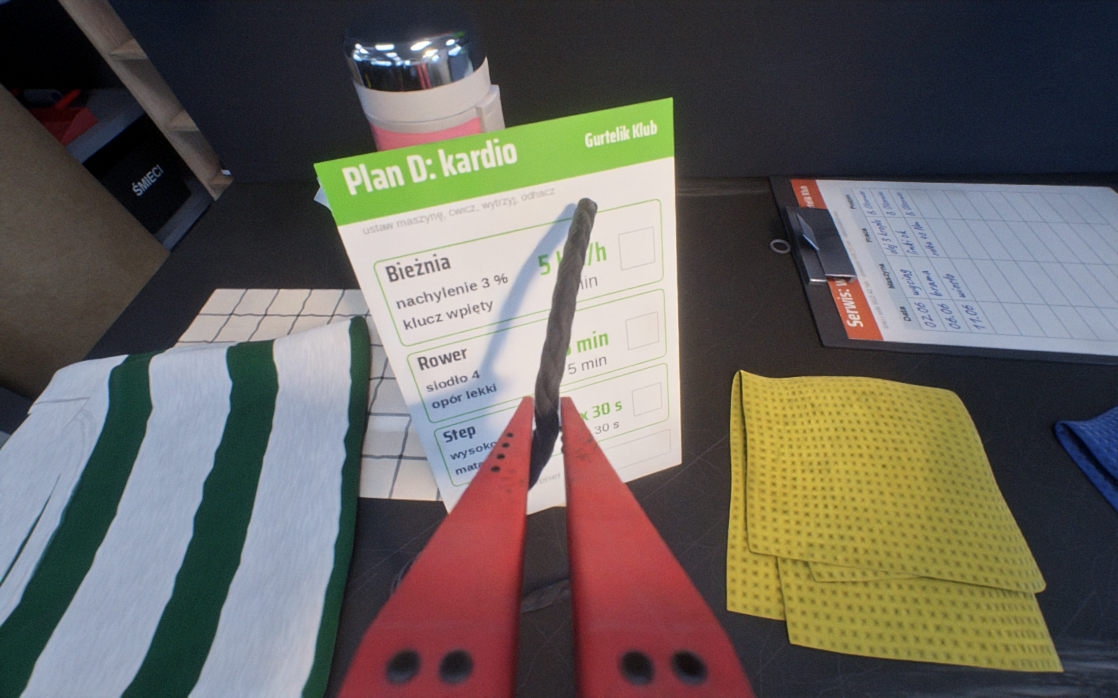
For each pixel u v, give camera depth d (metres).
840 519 0.247
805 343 0.329
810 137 0.421
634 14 0.348
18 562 0.258
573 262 0.154
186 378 0.315
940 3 0.332
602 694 0.054
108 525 0.268
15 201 0.932
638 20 0.351
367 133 0.442
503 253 0.191
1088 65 0.360
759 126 0.415
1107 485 0.256
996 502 0.250
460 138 0.168
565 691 0.213
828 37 0.354
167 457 0.290
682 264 0.386
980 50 0.355
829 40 0.355
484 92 0.169
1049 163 0.429
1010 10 0.333
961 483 0.257
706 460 0.278
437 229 0.180
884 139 0.419
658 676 0.056
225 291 0.392
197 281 0.404
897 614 0.221
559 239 0.195
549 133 0.175
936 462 0.265
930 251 0.376
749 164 0.447
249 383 0.316
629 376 0.238
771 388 0.298
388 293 0.185
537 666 0.219
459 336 0.202
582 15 0.351
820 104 0.396
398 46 0.143
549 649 0.223
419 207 0.174
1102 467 0.262
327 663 0.215
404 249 0.180
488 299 0.198
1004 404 0.292
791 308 0.350
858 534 0.242
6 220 0.924
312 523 0.253
